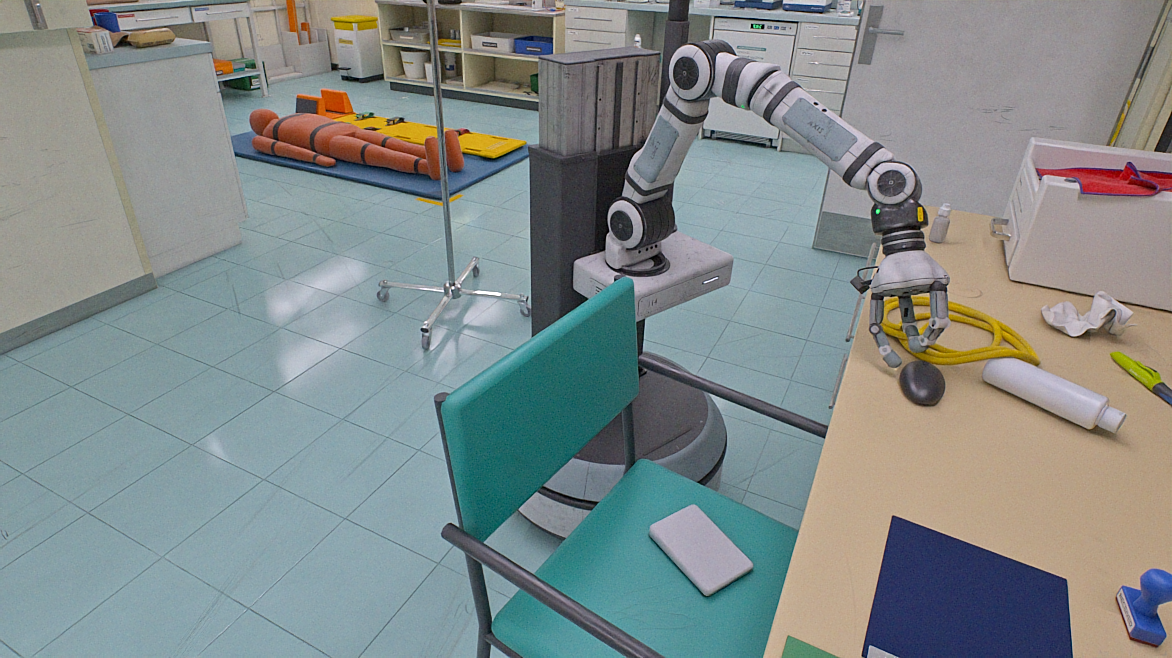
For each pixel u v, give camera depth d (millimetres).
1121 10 2414
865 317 1176
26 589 1519
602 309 1062
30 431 1989
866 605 668
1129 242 1193
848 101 2923
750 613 990
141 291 2729
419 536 1674
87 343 2410
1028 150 1476
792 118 1083
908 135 2880
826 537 742
